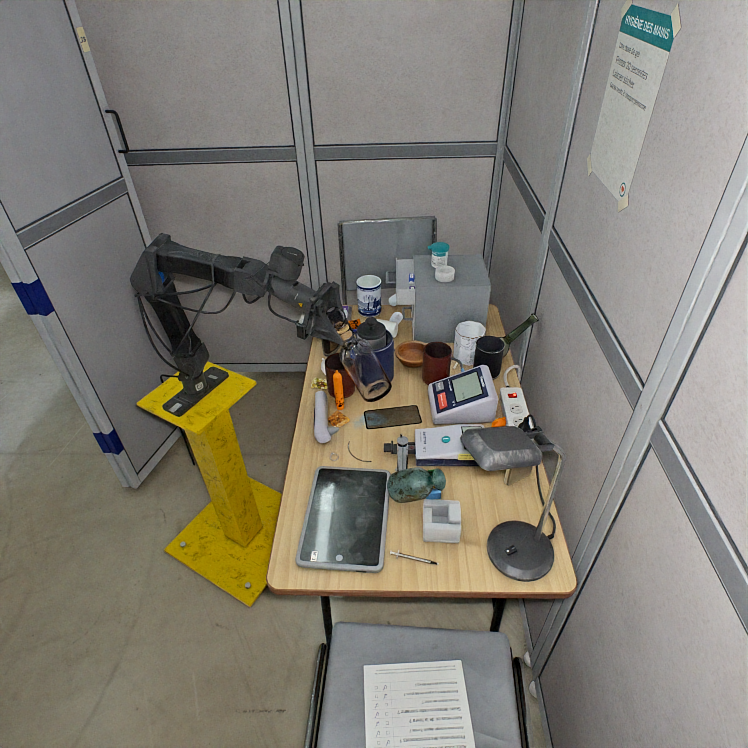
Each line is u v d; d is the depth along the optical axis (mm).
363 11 1613
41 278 1481
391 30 1643
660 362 770
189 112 1819
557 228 1264
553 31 1280
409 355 1495
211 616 1683
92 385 1735
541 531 989
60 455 2244
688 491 698
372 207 2024
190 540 1888
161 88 1771
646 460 826
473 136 1843
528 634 1530
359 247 2017
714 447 650
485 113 1793
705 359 668
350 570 996
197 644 1615
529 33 1501
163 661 1579
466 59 1689
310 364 1498
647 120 813
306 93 1763
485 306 1469
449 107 1784
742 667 596
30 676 1555
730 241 607
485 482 1155
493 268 2062
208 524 1939
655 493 798
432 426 1293
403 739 1019
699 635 681
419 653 1144
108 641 1630
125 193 1717
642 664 838
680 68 719
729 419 621
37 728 1448
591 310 1038
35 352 2834
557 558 1008
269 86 1758
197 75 1742
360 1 1596
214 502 1755
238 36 1666
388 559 1018
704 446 671
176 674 1549
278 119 1826
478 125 1819
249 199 2018
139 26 1654
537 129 1429
